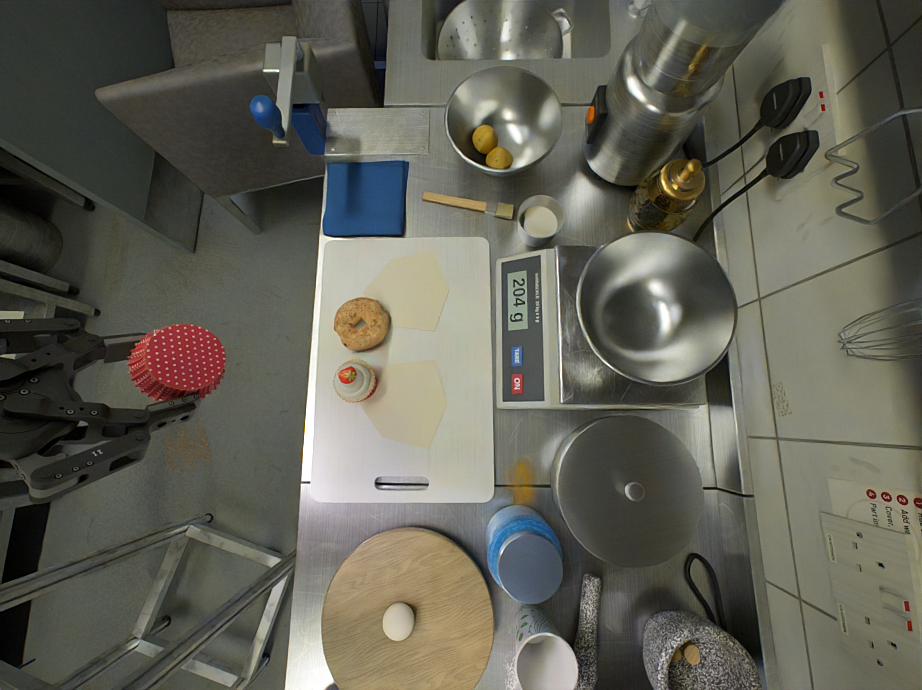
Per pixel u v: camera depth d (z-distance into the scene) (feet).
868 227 1.342
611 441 1.826
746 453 1.830
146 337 1.011
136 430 0.903
